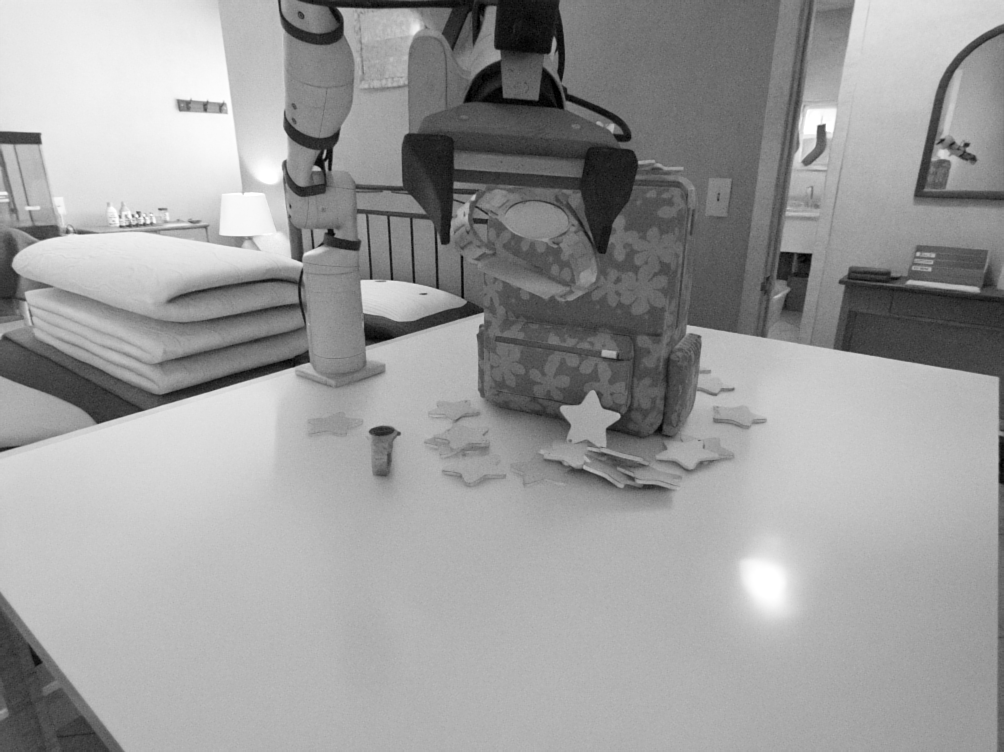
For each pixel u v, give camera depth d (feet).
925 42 8.451
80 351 6.189
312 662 1.528
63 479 2.384
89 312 5.989
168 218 15.338
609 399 2.606
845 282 8.879
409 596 1.761
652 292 2.514
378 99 8.657
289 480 2.388
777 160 5.713
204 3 15.341
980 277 8.344
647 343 2.586
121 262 5.668
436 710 1.398
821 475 2.456
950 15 8.223
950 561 1.933
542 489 2.337
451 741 1.324
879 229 9.338
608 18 6.381
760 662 1.538
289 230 10.148
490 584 1.813
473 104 1.288
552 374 2.690
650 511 2.196
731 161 6.005
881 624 1.667
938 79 8.468
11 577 1.828
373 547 1.981
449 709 1.400
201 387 5.561
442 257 8.684
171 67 15.041
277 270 5.819
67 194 13.875
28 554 1.934
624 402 2.589
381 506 2.215
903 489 2.356
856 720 1.380
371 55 8.465
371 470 2.470
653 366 2.611
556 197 1.019
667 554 1.957
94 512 2.164
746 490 2.340
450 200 1.038
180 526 2.086
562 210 1.038
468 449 2.614
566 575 1.855
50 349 6.665
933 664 1.536
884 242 9.342
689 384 2.740
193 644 1.582
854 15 8.817
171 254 5.880
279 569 1.872
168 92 15.100
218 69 15.927
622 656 1.554
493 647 1.579
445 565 1.896
